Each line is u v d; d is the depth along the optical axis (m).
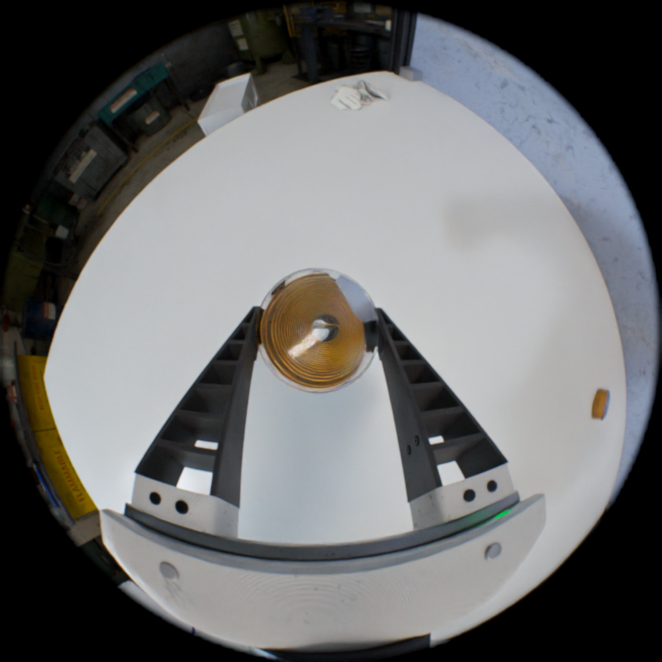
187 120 1.367
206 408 0.087
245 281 0.252
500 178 0.250
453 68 0.181
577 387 0.215
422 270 0.243
